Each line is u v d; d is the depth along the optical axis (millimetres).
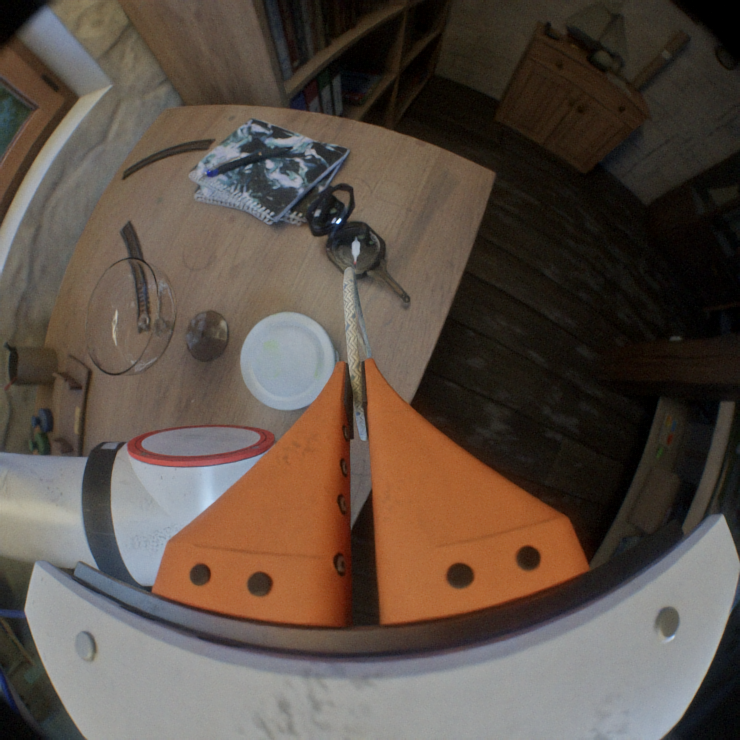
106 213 333
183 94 337
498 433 1193
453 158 339
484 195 339
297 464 59
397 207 338
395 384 338
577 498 1197
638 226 1206
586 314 1199
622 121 608
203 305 336
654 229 1116
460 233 339
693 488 1207
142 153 334
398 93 917
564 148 1045
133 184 334
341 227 317
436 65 1107
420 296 338
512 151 1199
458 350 1191
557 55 494
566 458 1197
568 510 1197
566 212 1199
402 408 73
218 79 301
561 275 1197
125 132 297
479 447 1192
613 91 485
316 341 260
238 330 336
